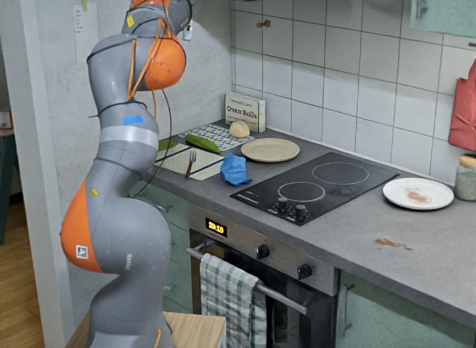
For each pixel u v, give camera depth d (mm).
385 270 1777
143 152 1585
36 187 2373
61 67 2279
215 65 2772
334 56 2448
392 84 2311
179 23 1921
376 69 2339
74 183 2437
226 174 2261
